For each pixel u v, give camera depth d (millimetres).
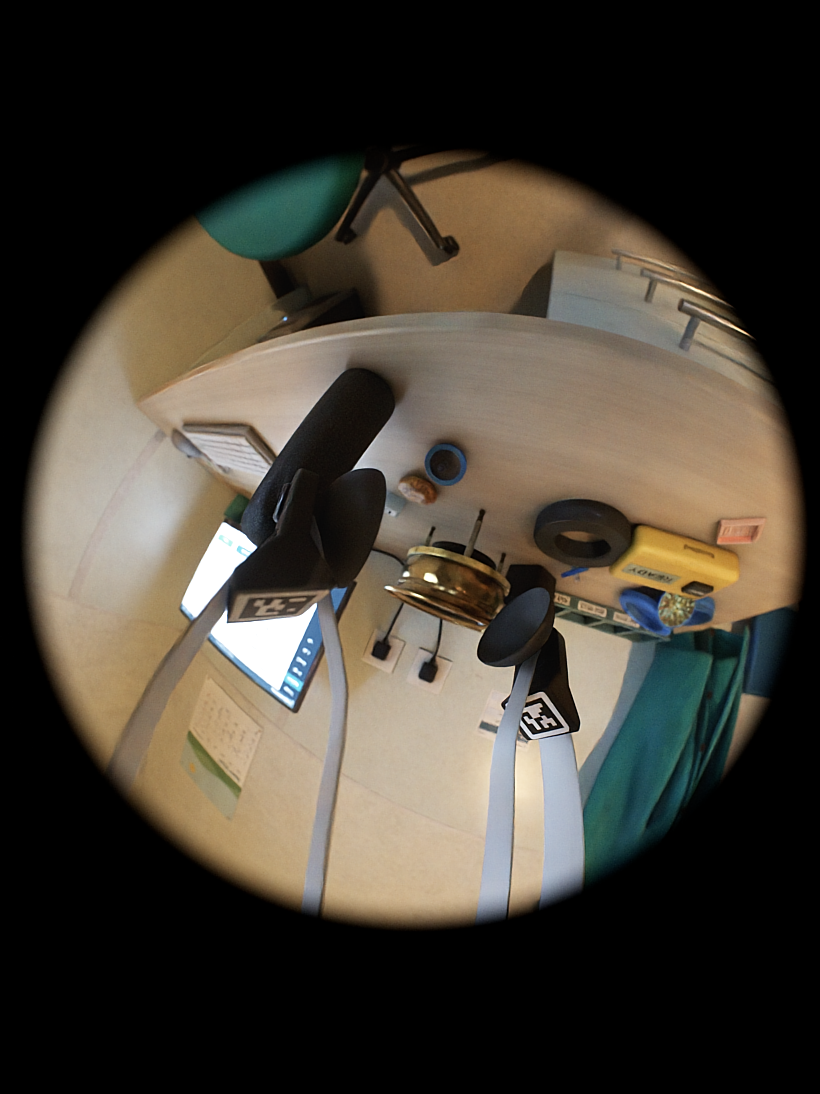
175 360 463
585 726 410
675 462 112
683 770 208
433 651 560
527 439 163
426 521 363
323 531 66
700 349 106
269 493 124
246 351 189
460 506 287
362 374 153
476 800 387
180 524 654
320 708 543
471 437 185
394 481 296
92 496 369
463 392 151
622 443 126
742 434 68
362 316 729
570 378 110
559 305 153
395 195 333
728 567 122
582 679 458
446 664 533
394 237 456
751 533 102
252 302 579
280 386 207
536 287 473
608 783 296
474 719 475
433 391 160
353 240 481
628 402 102
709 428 81
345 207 170
